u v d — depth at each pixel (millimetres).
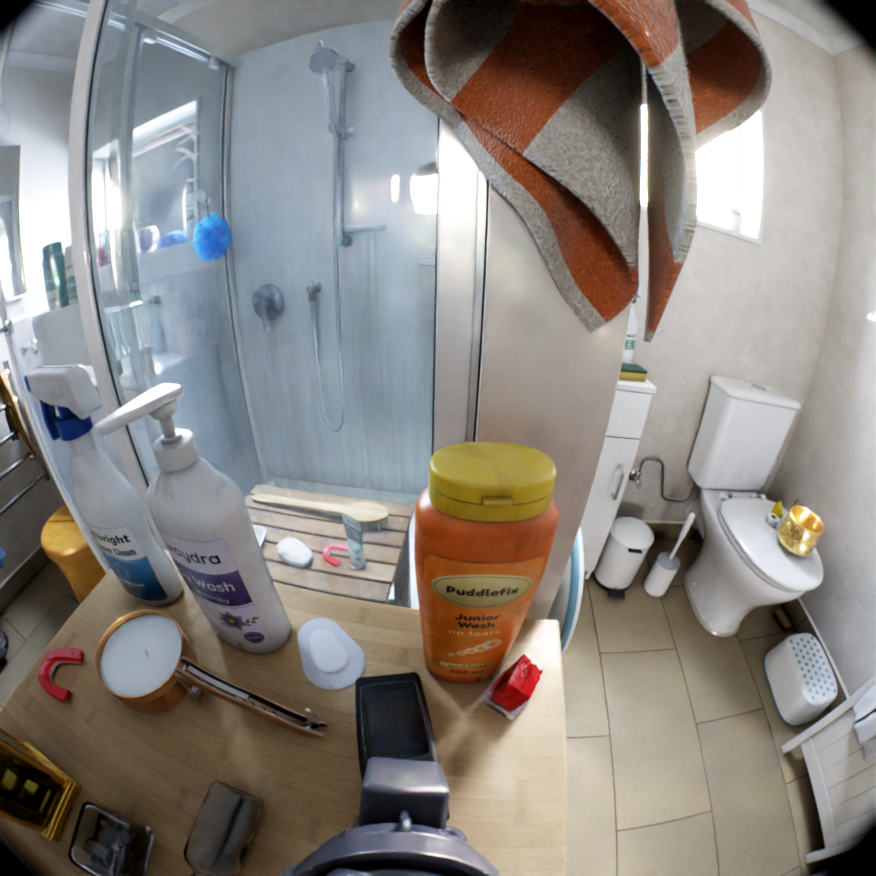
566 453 281
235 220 1121
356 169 1004
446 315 294
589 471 285
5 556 906
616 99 130
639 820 527
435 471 184
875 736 244
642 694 879
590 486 291
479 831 163
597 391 254
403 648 310
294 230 1125
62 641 240
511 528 183
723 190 925
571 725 828
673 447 1301
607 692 908
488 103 160
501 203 205
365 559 795
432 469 186
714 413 1100
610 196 153
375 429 1453
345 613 342
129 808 129
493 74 149
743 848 334
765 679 794
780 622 964
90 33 143
